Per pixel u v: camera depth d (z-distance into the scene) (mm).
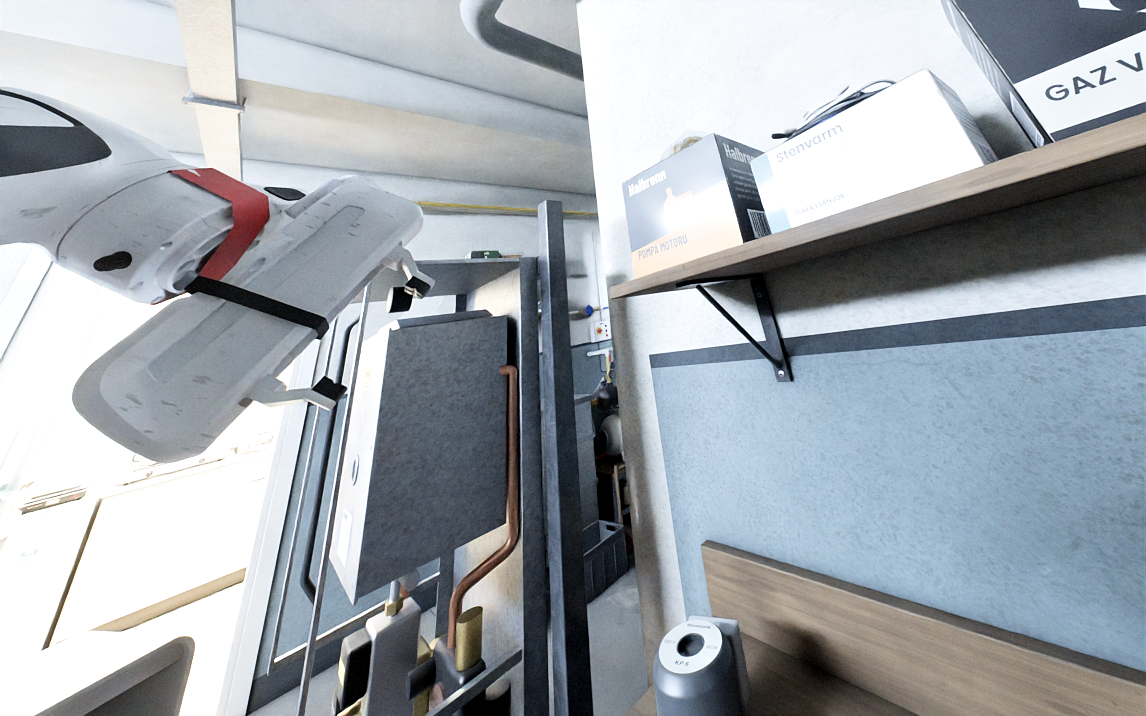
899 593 414
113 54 1335
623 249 868
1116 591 315
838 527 466
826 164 410
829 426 494
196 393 231
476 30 1300
